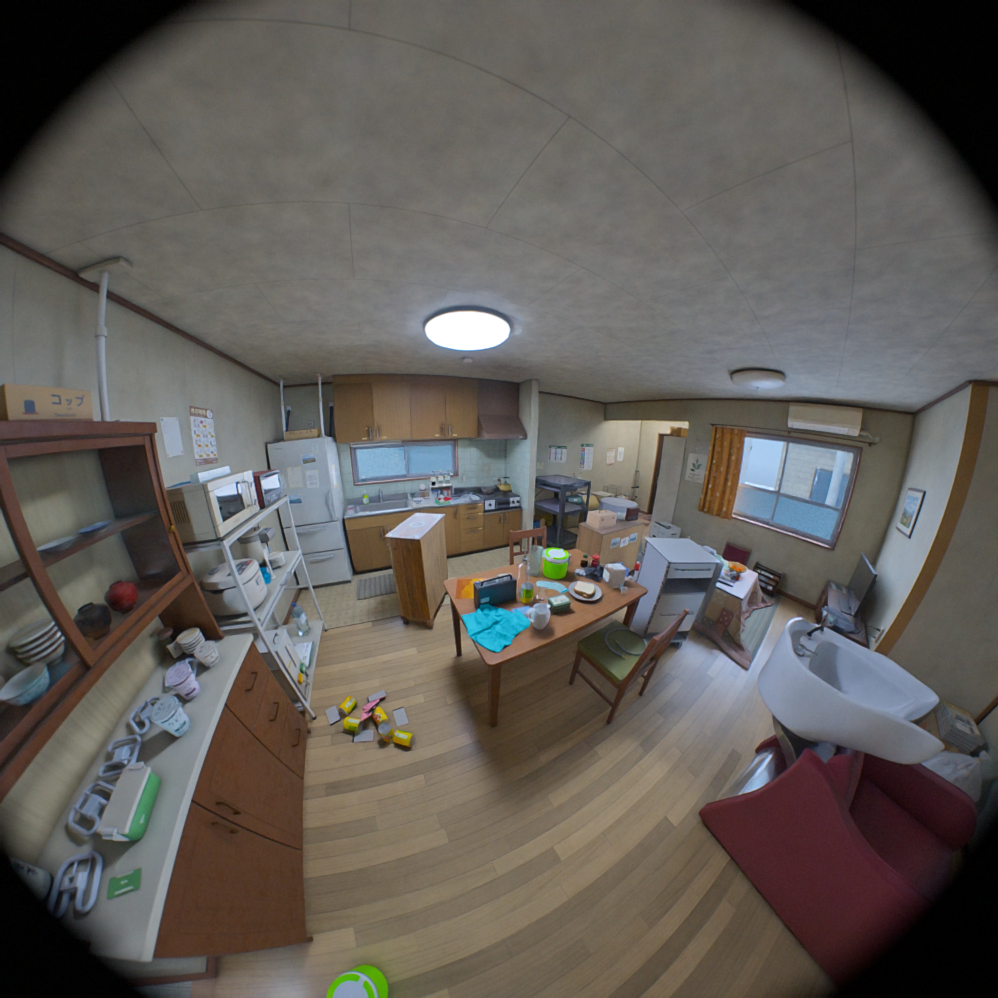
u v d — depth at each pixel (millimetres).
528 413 3119
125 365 406
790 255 321
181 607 622
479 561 3291
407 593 1976
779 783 329
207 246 335
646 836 559
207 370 976
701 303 801
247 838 277
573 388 3359
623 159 264
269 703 765
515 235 613
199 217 231
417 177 356
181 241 264
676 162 227
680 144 180
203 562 965
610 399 3983
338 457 2830
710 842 433
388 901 358
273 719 720
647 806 690
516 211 499
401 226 539
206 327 752
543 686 1509
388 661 1684
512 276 876
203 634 684
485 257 744
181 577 580
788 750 426
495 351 1943
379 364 2126
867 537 1129
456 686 1516
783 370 1149
